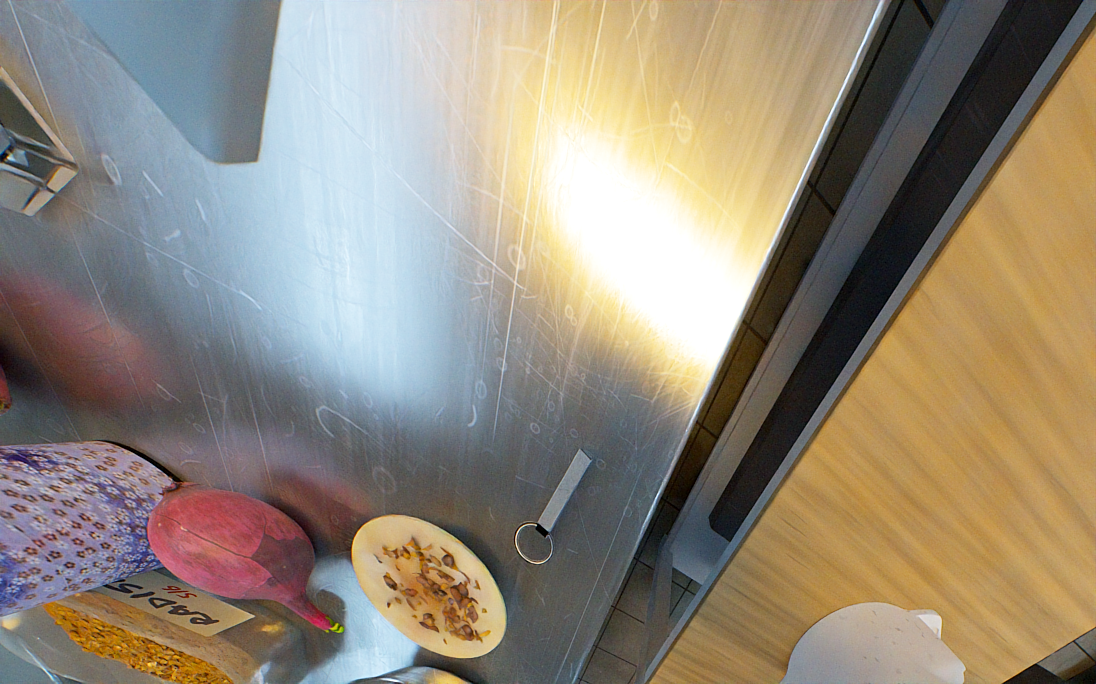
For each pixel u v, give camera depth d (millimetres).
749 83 131
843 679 301
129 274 172
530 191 150
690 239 156
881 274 514
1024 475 259
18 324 187
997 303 203
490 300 172
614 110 136
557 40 127
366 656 334
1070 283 196
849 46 125
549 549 255
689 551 902
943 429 243
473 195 151
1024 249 189
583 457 203
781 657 382
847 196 535
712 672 402
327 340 185
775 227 153
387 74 133
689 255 159
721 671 400
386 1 124
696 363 184
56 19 129
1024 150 169
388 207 155
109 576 213
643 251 159
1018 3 394
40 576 185
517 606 288
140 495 217
